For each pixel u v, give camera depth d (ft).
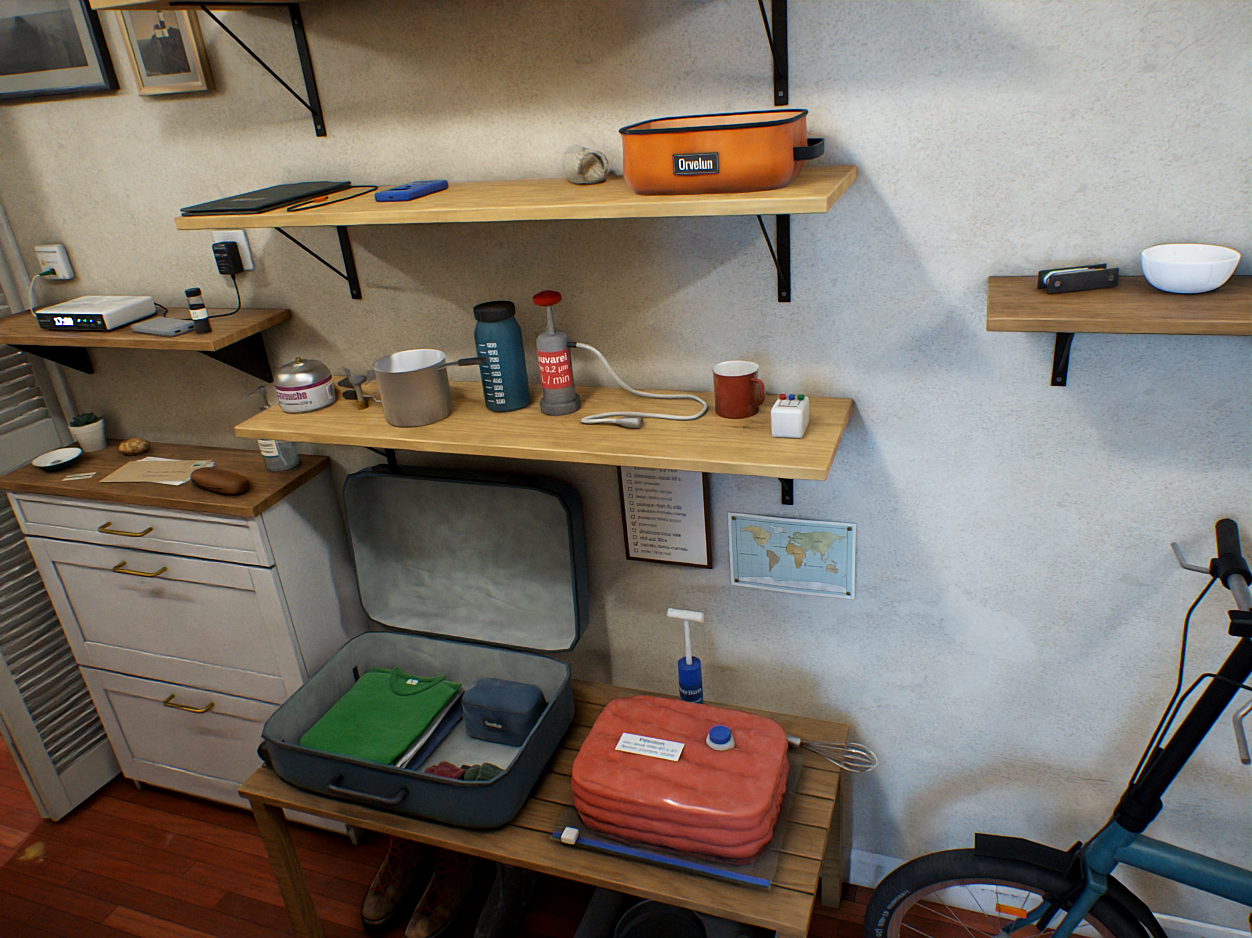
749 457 4.688
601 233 5.423
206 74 5.835
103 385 7.478
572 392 5.482
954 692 5.925
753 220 5.081
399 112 5.541
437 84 5.382
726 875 5.017
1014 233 4.652
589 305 5.651
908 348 5.085
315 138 5.818
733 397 5.116
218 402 7.107
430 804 5.517
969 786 6.198
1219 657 5.220
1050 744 5.842
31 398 7.610
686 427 5.125
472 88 5.318
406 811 5.645
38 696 8.128
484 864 7.364
